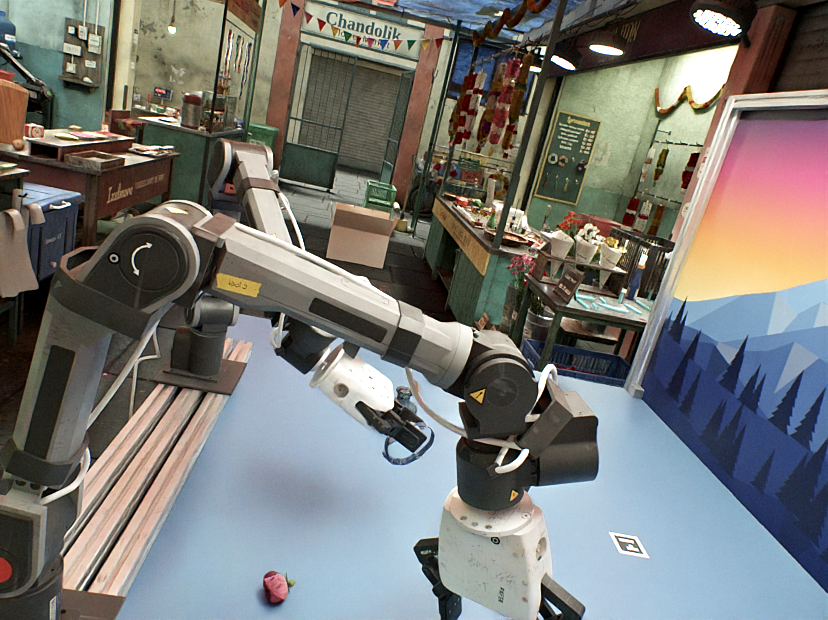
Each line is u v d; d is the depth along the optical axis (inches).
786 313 45.57
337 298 17.25
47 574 20.07
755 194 51.88
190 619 25.29
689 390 55.57
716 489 47.51
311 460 38.59
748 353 48.79
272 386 47.16
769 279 48.10
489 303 152.16
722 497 46.45
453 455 43.28
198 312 40.87
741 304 50.83
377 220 214.22
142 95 363.94
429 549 23.12
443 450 43.64
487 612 29.48
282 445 39.49
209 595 26.68
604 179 299.67
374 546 32.18
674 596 33.85
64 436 17.99
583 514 39.76
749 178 53.12
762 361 47.05
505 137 148.21
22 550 18.05
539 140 291.21
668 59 281.60
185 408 38.89
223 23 204.16
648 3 173.89
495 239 147.10
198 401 41.59
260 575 28.45
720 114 141.42
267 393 45.87
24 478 18.04
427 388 53.52
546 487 41.97
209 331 42.15
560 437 19.32
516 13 174.63
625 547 37.25
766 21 131.34
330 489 36.11
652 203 270.90
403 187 393.56
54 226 112.97
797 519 40.81
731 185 55.49
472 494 19.77
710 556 38.43
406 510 35.83
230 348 51.03
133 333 16.24
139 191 154.84
